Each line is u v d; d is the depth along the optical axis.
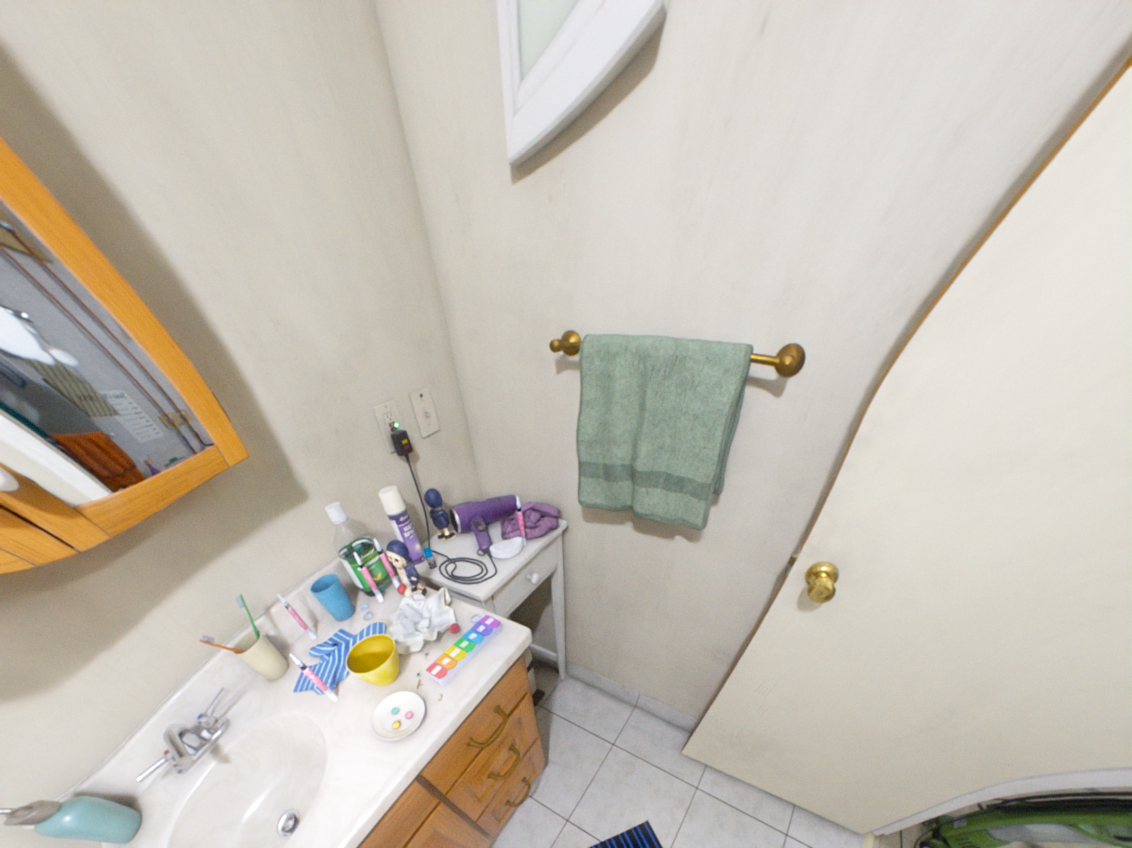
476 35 0.384
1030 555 0.350
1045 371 0.277
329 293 0.461
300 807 0.655
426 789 0.647
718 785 1.262
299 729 0.654
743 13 0.304
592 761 1.375
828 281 0.344
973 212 0.298
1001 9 0.274
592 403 0.608
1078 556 0.337
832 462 0.499
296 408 0.533
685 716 1.345
